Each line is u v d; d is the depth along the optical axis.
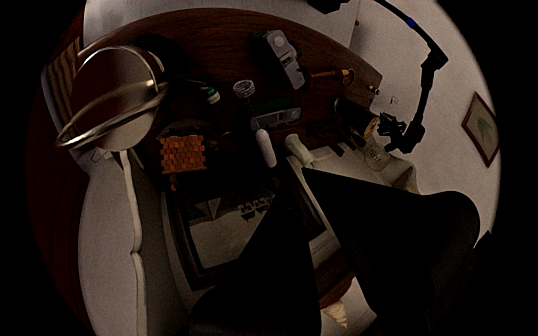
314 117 0.404
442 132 0.251
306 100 0.338
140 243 0.149
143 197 0.217
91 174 0.319
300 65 0.227
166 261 0.204
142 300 0.076
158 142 0.235
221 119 0.275
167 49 0.056
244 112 0.251
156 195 0.291
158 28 0.092
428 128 0.336
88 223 0.192
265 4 0.196
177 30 0.112
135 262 0.120
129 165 0.189
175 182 0.174
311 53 0.233
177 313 0.117
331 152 0.552
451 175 0.219
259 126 0.252
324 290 0.119
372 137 0.524
